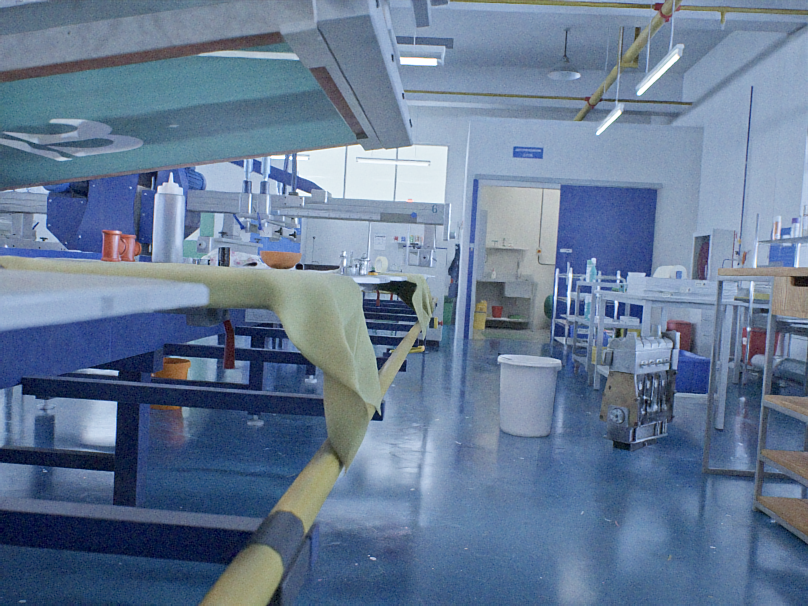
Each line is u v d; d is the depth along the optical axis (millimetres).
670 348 4037
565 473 3306
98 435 3487
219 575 2016
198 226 3657
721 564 2316
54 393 1576
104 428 3634
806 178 6883
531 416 4004
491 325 12914
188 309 1129
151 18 802
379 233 12978
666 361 4012
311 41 806
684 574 2217
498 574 2136
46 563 2024
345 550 2249
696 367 4623
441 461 3388
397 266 12785
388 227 12968
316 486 797
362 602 1904
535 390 3992
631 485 3172
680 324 9487
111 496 2619
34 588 1870
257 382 3914
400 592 1977
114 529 765
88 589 1883
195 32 799
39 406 3999
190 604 1836
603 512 2774
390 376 1697
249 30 795
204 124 1173
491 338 10331
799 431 4661
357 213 3431
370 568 2125
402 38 3425
